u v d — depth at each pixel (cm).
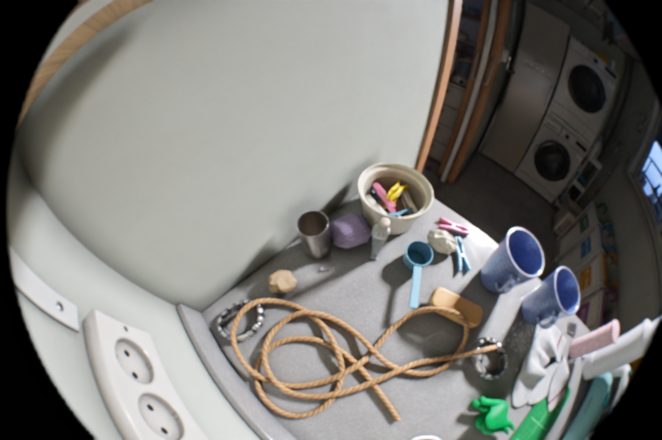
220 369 19.4
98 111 6.5
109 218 11.1
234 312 28.7
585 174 125.9
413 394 20.8
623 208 48.4
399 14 21.6
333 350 25.9
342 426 18.1
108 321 6.4
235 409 15.0
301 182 30.6
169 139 13.4
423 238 37.6
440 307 25.7
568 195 129.3
